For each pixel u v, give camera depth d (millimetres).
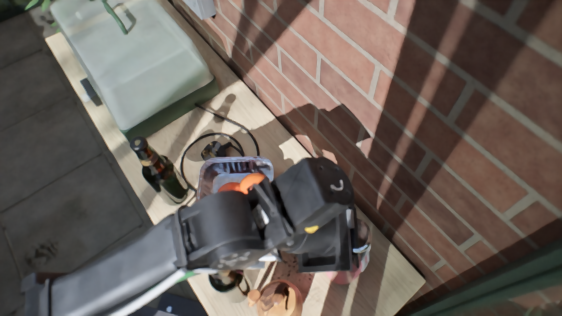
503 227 453
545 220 390
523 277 426
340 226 468
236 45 896
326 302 701
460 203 499
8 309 1379
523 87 325
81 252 1493
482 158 417
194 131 910
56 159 1724
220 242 336
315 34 566
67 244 1511
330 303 700
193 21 1094
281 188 395
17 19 2247
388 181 637
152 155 655
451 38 360
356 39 488
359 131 623
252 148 884
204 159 842
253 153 877
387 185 649
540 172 361
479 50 341
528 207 400
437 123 447
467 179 459
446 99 412
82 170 1694
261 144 890
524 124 345
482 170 427
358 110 587
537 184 372
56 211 1587
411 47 412
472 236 519
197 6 840
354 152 685
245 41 830
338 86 597
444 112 426
